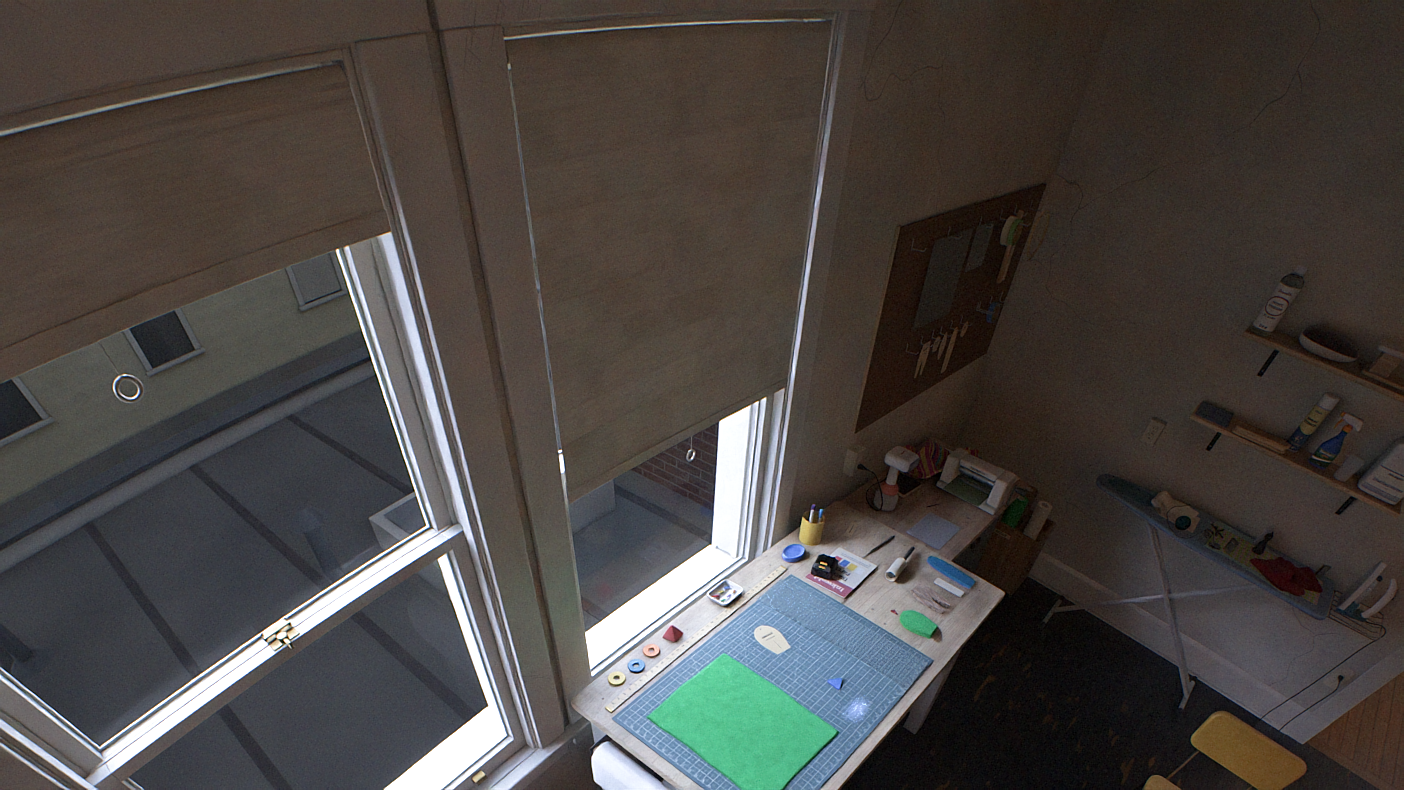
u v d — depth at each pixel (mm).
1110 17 1831
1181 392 2519
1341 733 3127
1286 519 2535
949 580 2336
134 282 659
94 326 654
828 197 1443
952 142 1671
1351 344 1942
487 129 825
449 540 1392
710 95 1056
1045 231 2337
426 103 747
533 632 1731
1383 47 1499
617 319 1272
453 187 849
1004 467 3375
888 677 2071
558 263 1085
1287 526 2549
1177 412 2584
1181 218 2111
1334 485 2200
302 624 1252
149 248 649
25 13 455
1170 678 3304
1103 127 2075
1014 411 3119
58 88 501
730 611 2212
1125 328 2506
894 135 1479
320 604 1282
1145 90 1922
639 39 899
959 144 1702
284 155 686
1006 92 1695
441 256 909
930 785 2918
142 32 517
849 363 2073
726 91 1072
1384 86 1548
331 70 668
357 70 679
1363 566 2421
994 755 3009
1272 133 1784
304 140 690
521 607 1631
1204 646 3192
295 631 1238
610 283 1197
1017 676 3275
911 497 2696
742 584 2292
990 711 3147
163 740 1116
